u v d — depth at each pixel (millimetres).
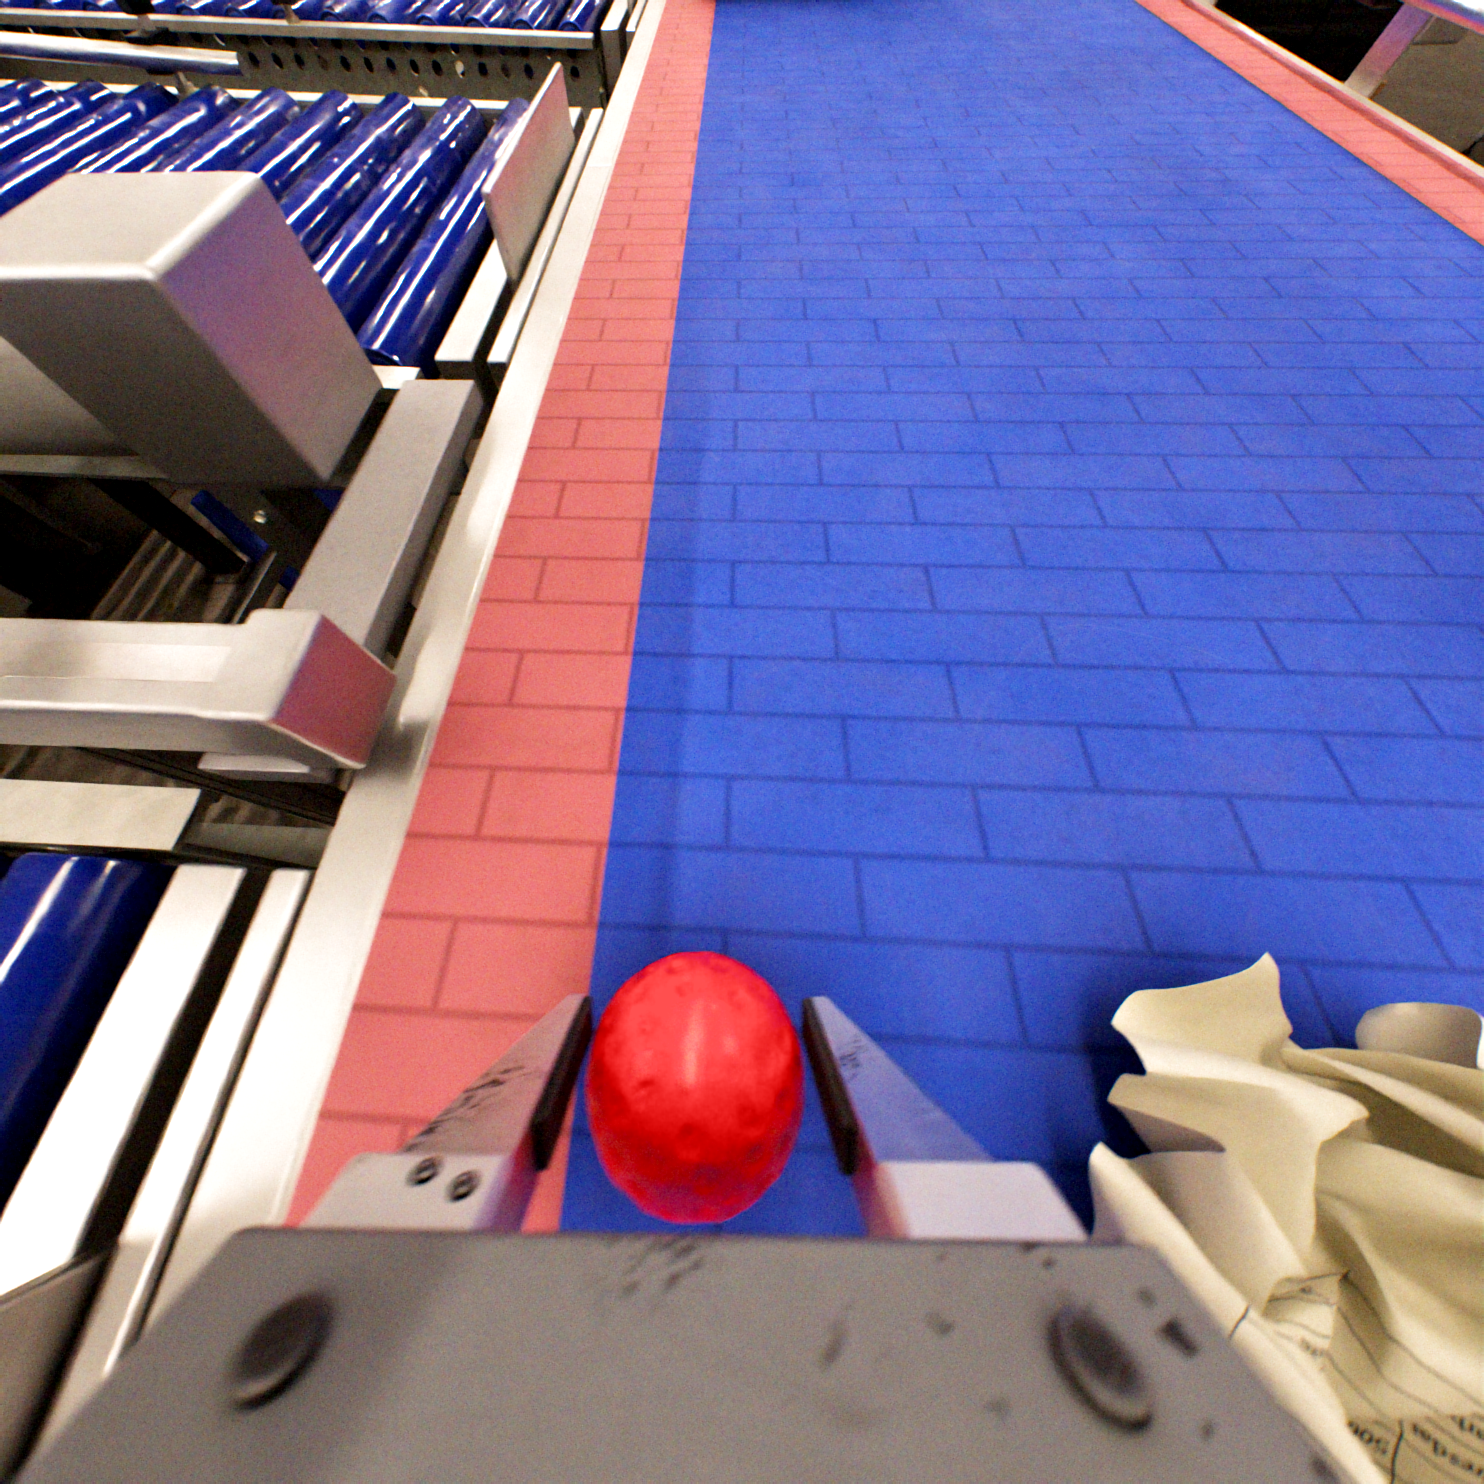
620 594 192
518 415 252
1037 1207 57
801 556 199
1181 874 141
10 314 153
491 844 150
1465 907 136
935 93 443
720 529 207
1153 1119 102
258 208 172
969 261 304
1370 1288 93
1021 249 310
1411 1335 85
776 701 170
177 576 1395
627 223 339
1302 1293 95
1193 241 309
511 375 268
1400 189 335
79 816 159
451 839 151
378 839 156
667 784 157
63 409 186
